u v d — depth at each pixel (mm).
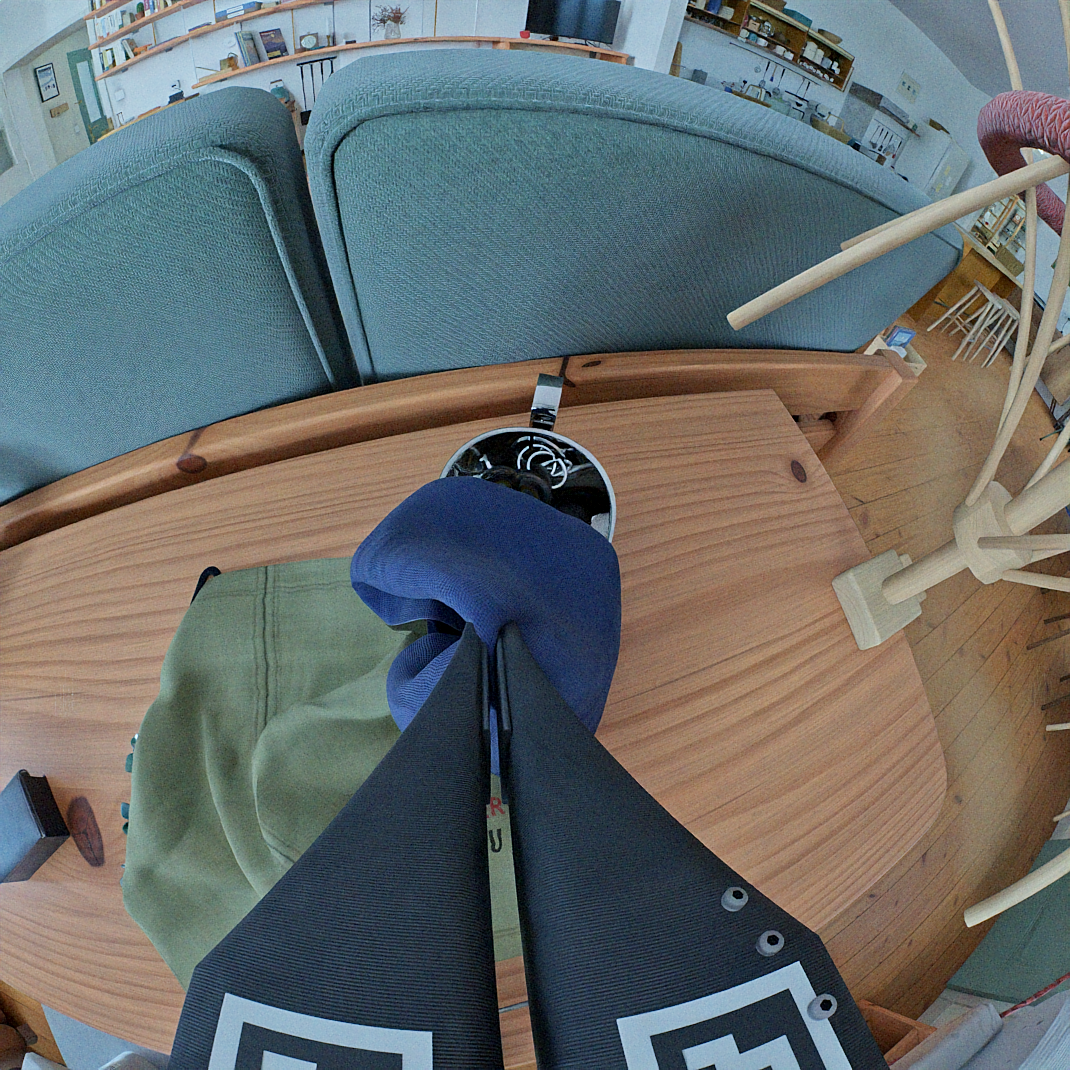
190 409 244
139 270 134
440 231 189
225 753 163
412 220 180
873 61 1856
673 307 313
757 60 2172
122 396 197
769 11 1517
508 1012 129
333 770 158
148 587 204
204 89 1471
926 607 1199
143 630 192
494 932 151
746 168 179
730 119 157
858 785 198
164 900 112
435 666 112
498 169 161
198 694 176
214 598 196
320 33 1493
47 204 75
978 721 1002
